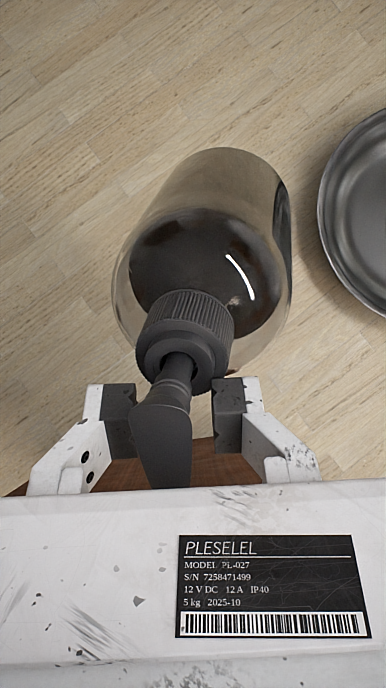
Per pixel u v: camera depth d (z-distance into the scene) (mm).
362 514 126
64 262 528
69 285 527
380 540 121
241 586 114
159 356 175
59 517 128
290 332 525
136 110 538
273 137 537
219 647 106
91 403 168
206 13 545
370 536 122
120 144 536
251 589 114
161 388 156
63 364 522
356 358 524
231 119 538
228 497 131
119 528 125
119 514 128
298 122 538
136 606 112
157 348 173
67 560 120
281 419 520
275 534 123
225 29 544
